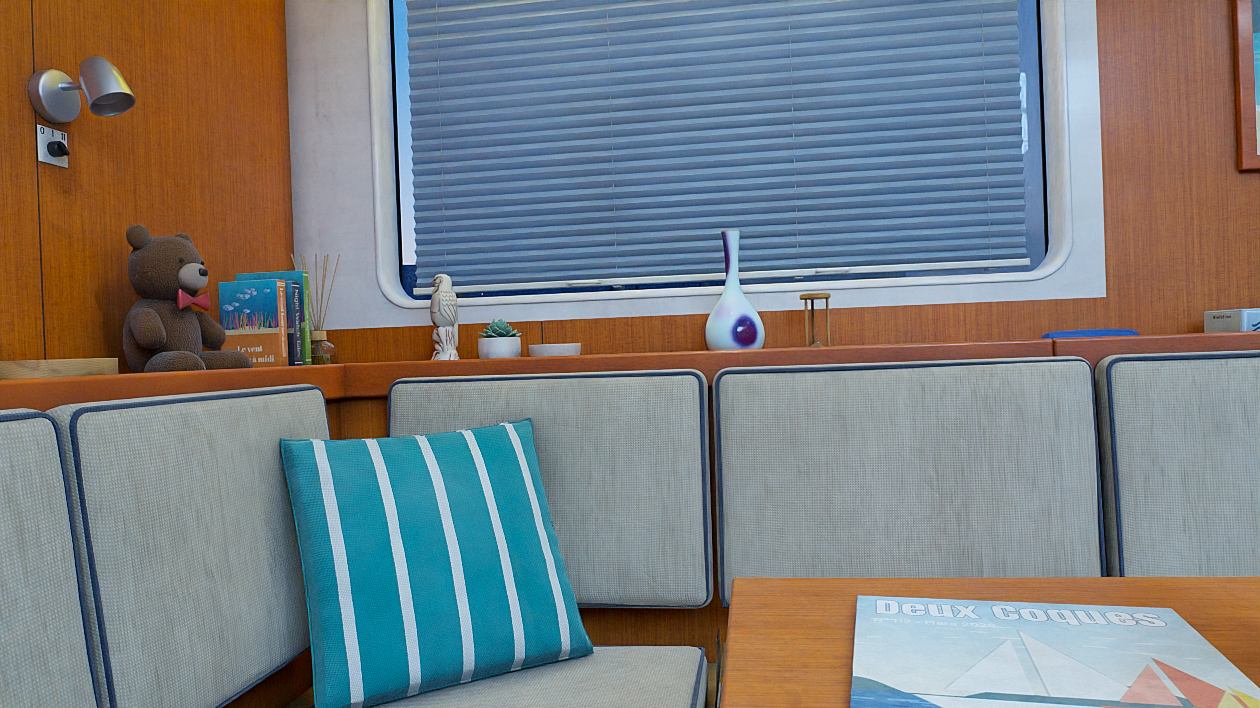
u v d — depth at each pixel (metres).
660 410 1.377
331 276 1.749
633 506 1.366
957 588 0.640
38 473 0.794
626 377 1.398
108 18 1.256
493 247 1.740
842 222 1.643
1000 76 1.587
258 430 1.159
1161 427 1.259
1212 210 1.496
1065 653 0.487
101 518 0.863
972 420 1.298
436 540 1.161
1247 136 1.469
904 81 1.611
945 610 0.574
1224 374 1.255
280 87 1.726
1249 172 1.485
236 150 1.570
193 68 1.452
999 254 1.592
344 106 1.737
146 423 0.945
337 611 1.081
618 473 1.375
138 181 1.311
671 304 1.645
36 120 1.121
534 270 1.735
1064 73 1.526
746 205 1.669
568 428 1.395
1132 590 0.616
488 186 1.745
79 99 1.172
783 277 1.659
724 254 1.542
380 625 1.089
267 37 1.683
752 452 1.349
